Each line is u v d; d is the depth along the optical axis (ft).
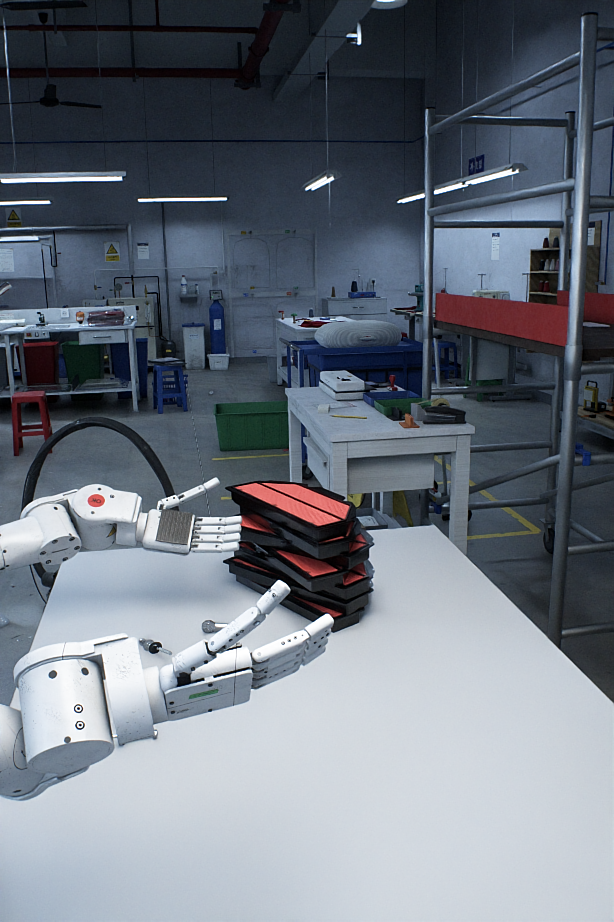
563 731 3.323
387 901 2.442
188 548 4.455
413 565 5.216
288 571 4.406
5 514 14.748
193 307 35.398
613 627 7.840
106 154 33.160
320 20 23.112
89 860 2.638
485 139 28.211
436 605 4.600
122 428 7.904
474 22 28.335
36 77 29.735
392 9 31.879
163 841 2.728
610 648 9.170
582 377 22.621
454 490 8.671
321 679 3.806
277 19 23.330
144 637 4.275
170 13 30.471
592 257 21.144
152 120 33.146
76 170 33.106
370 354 19.242
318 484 16.334
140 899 2.467
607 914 2.355
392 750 3.230
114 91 32.594
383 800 2.924
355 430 8.390
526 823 2.774
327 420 8.952
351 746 3.265
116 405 26.198
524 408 24.154
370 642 4.169
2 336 32.326
